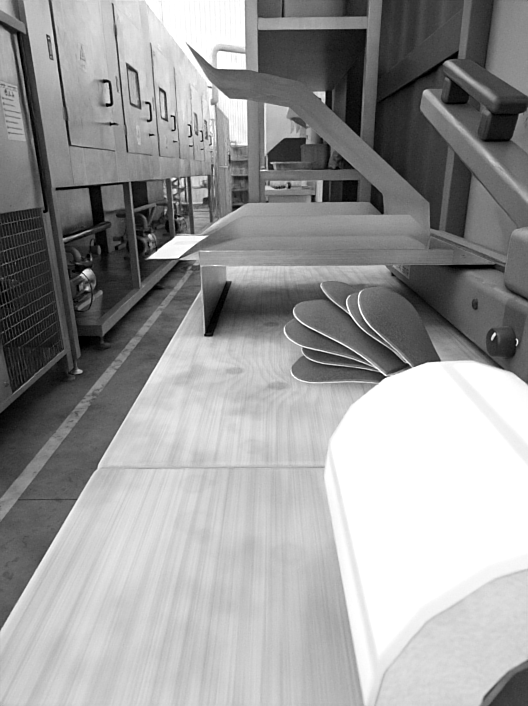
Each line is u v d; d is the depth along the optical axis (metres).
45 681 0.148
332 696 0.143
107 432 2.056
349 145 0.486
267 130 5.600
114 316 3.185
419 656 0.091
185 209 12.505
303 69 1.936
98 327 2.950
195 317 0.513
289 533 0.208
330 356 0.357
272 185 4.147
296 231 0.447
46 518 1.550
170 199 5.090
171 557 0.195
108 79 3.094
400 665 0.092
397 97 1.660
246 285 0.652
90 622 0.168
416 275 0.563
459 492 0.106
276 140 5.636
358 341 0.342
